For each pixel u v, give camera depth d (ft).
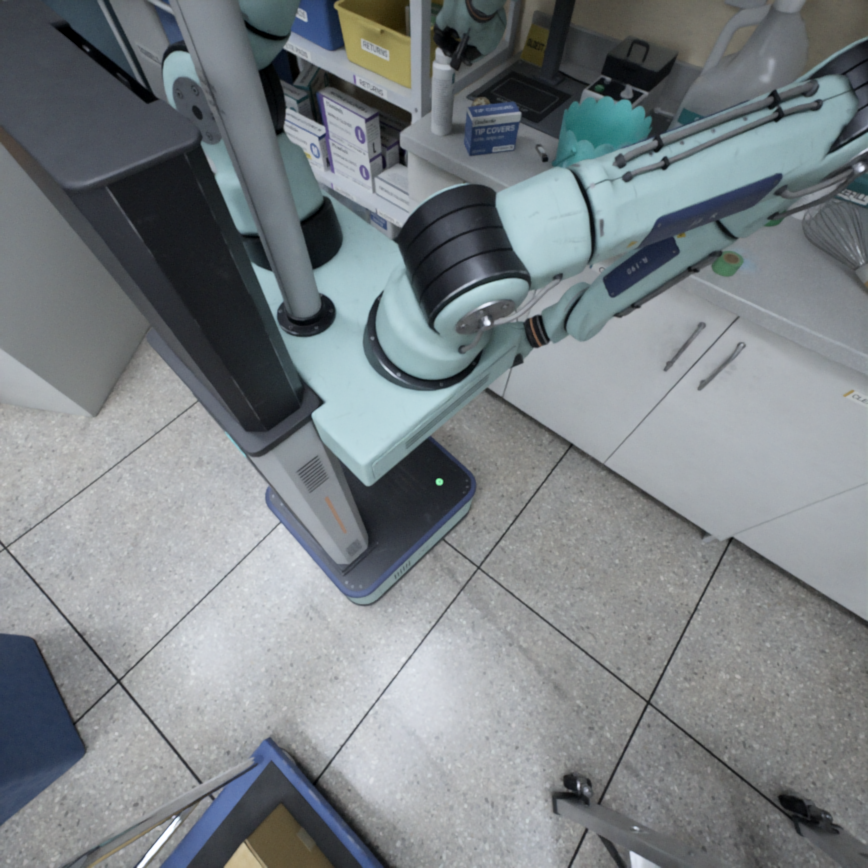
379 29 3.684
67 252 5.056
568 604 4.806
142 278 1.128
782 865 3.893
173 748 4.164
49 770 3.737
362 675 4.459
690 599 4.853
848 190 3.242
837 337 2.722
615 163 1.320
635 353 3.800
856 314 2.808
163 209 1.016
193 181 1.022
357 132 4.734
